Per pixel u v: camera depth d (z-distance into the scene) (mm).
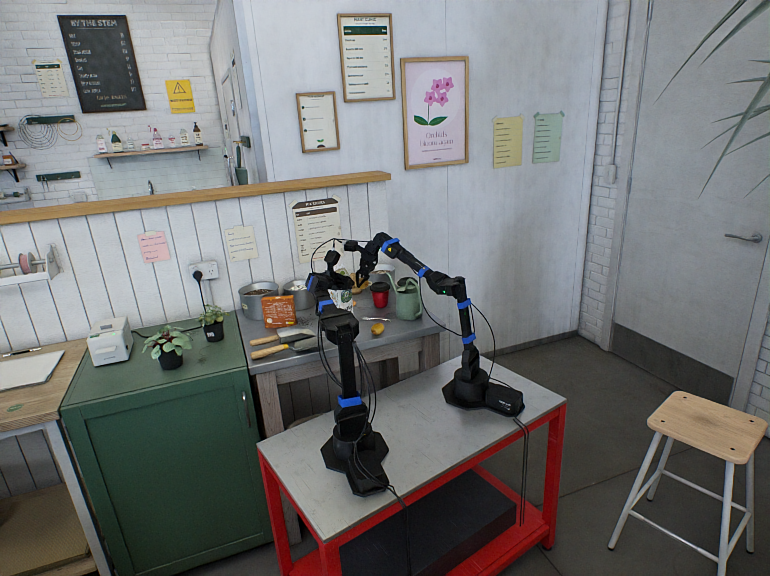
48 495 2075
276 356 1763
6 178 4343
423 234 2957
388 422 1636
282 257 2232
